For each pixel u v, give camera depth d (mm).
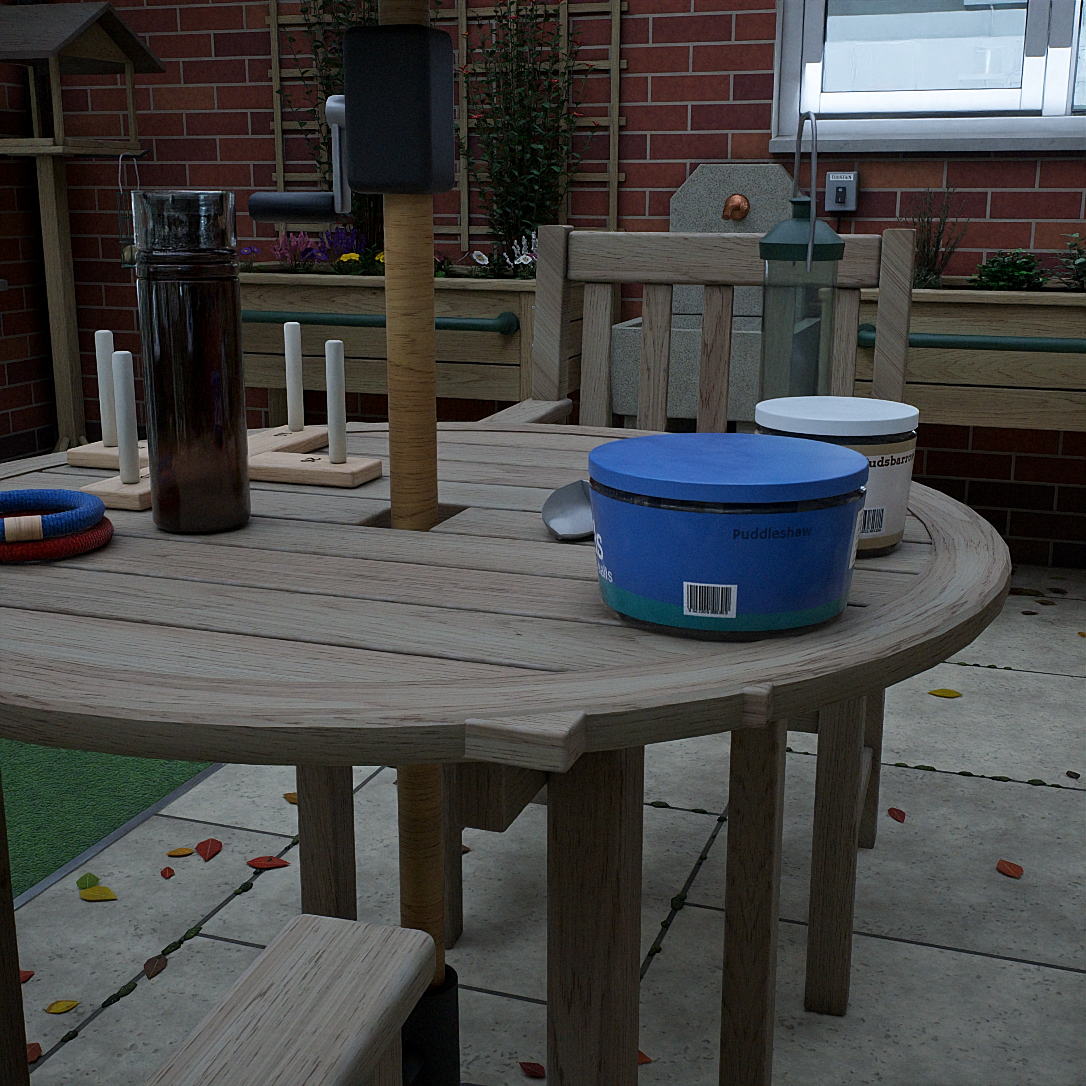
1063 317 2990
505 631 838
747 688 744
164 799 2300
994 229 3605
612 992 836
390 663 781
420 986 596
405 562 1000
